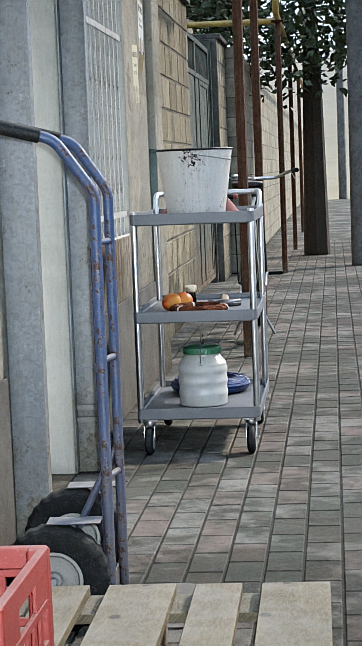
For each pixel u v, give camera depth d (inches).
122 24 272.78
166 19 386.46
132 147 281.46
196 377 227.29
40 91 207.65
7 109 167.53
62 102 207.89
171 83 393.49
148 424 224.18
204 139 533.32
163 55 377.21
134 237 220.26
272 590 128.62
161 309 234.61
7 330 169.93
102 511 144.56
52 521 137.05
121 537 151.48
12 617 71.39
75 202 210.07
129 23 282.28
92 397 212.49
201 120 519.44
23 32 166.55
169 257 376.88
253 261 219.02
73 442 211.98
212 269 551.44
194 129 495.48
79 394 212.62
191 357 228.28
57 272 209.85
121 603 126.48
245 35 684.83
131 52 283.95
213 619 120.96
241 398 235.11
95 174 148.40
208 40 554.81
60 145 134.44
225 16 678.26
